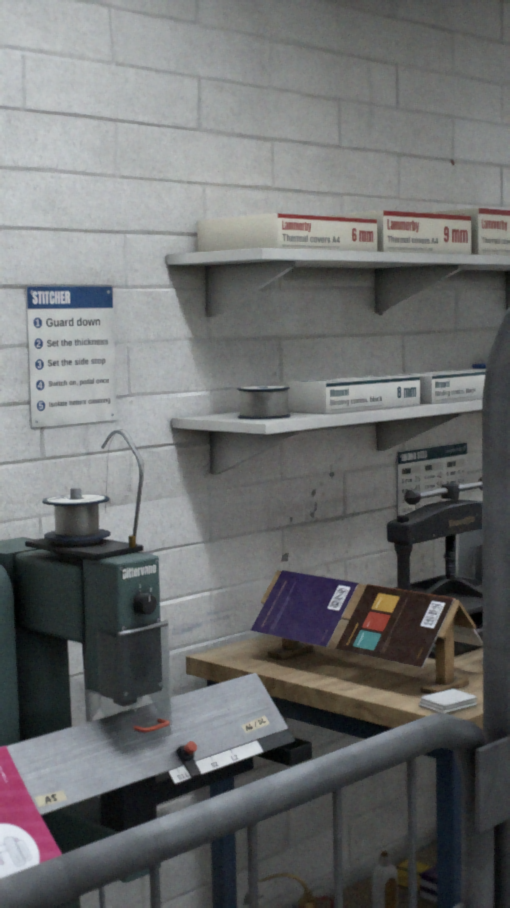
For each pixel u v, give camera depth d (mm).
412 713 2342
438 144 3359
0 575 2182
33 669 2258
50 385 2528
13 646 2192
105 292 2611
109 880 457
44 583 2152
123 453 2675
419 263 2918
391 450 3298
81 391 2583
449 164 3397
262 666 2665
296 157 2986
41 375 2512
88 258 2580
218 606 2895
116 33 2595
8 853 1835
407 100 3258
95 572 2064
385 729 2434
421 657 2403
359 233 2763
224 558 2899
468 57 3428
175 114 2719
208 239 2715
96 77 2567
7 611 2179
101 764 2022
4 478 2470
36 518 2531
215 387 2848
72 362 2563
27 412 2499
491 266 3218
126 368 2666
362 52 3127
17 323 2470
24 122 2454
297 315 3021
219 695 2244
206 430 2685
